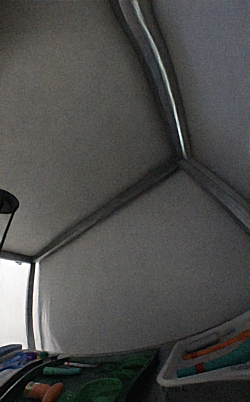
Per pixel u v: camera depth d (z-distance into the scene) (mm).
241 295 277
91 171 482
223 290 308
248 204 373
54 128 336
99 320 441
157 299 386
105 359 242
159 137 464
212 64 193
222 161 386
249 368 74
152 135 450
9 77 208
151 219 546
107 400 97
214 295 314
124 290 456
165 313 353
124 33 217
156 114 397
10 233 576
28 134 321
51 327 526
